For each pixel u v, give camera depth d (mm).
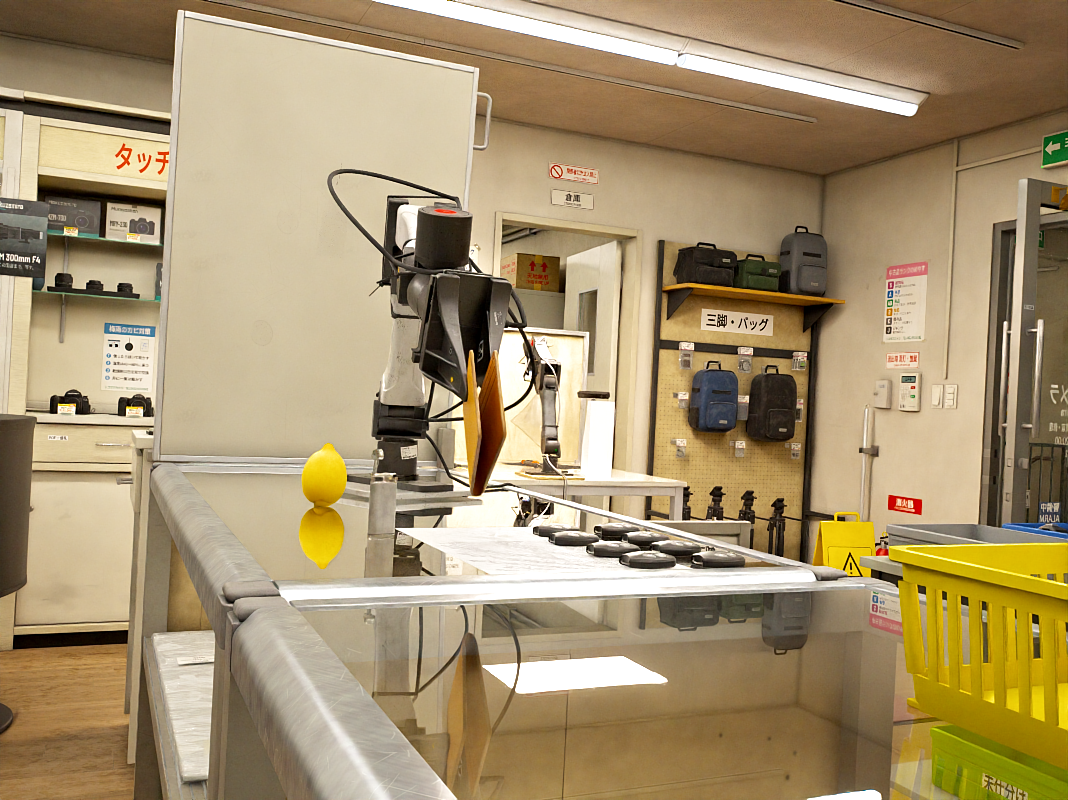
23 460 2998
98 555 3958
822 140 5178
